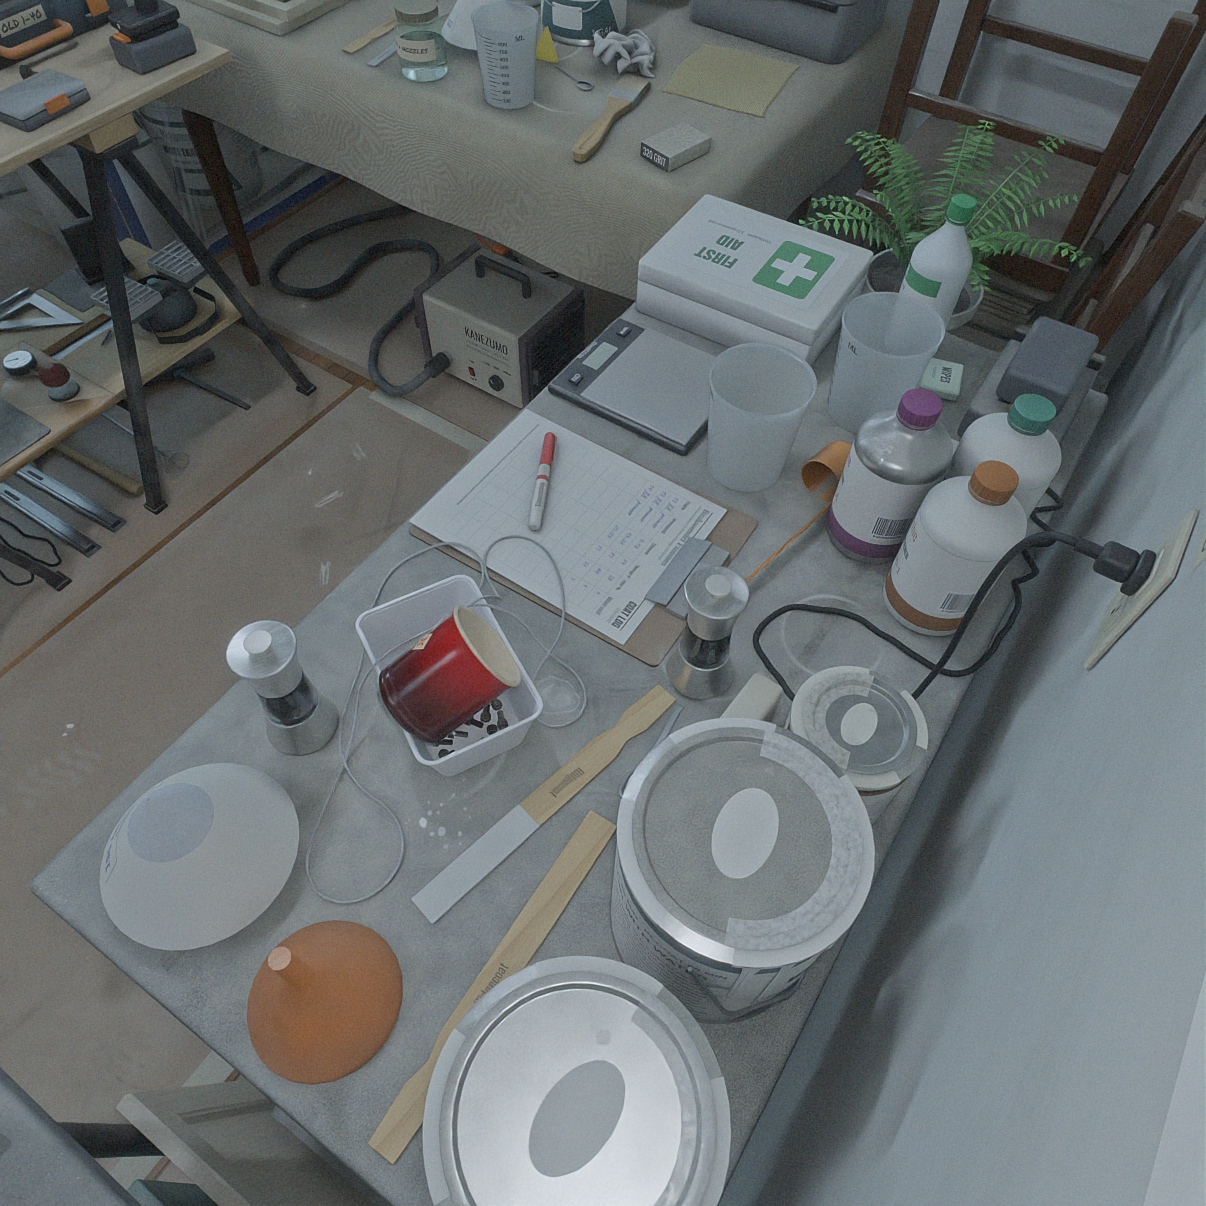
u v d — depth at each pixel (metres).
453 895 0.740
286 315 2.416
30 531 1.970
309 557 1.946
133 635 1.822
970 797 0.864
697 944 0.538
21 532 1.959
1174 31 1.270
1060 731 0.646
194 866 0.674
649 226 1.455
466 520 0.965
